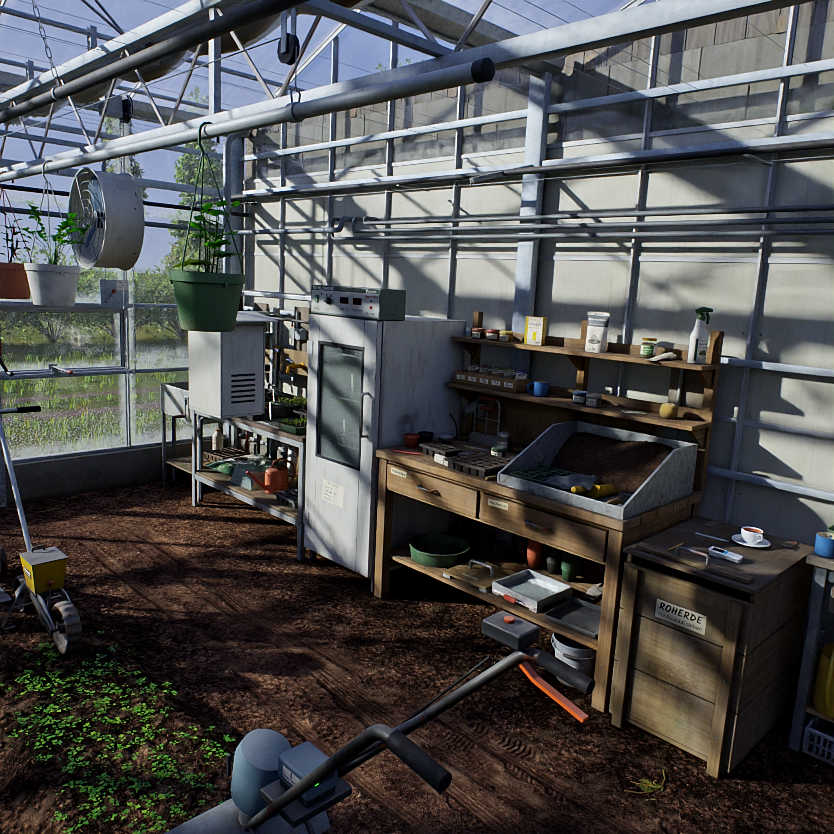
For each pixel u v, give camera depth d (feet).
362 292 12.882
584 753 9.173
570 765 8.925
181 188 19.228
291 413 16.626
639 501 9.875
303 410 16.500
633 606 9.431
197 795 7.653
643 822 8.025
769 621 8.943
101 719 8.839
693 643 8.967
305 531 14.756
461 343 13.968
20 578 11.370
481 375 13.451
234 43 9.235
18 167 13.840
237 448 21.610
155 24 9.478
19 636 10.736
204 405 8.040
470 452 13.073
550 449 11.937
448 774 3.526
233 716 9.563
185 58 10.525
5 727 8.680
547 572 12.797
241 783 5.895
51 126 16.838
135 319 17.862
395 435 13.361
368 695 10.212
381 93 4.461
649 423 11.016
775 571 8.945
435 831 7.740
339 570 14.566
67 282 8.792
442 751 9.072
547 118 13.009
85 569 13.984
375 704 10.010
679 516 10.878
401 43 5.774
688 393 11.449
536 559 12.828
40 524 16.281
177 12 9.045
